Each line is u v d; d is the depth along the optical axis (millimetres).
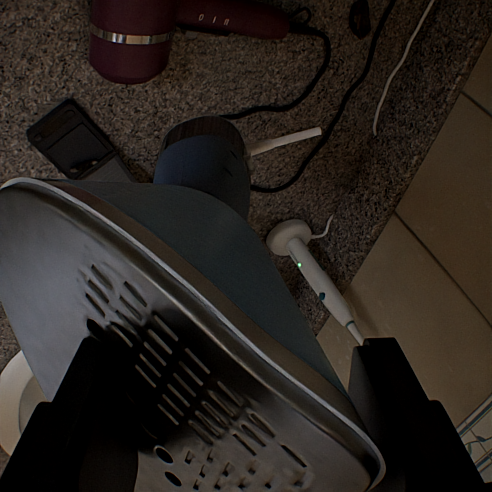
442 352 696
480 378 640
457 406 671
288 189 769
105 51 448
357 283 838
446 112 660
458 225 668
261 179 733
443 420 82
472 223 648
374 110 728
